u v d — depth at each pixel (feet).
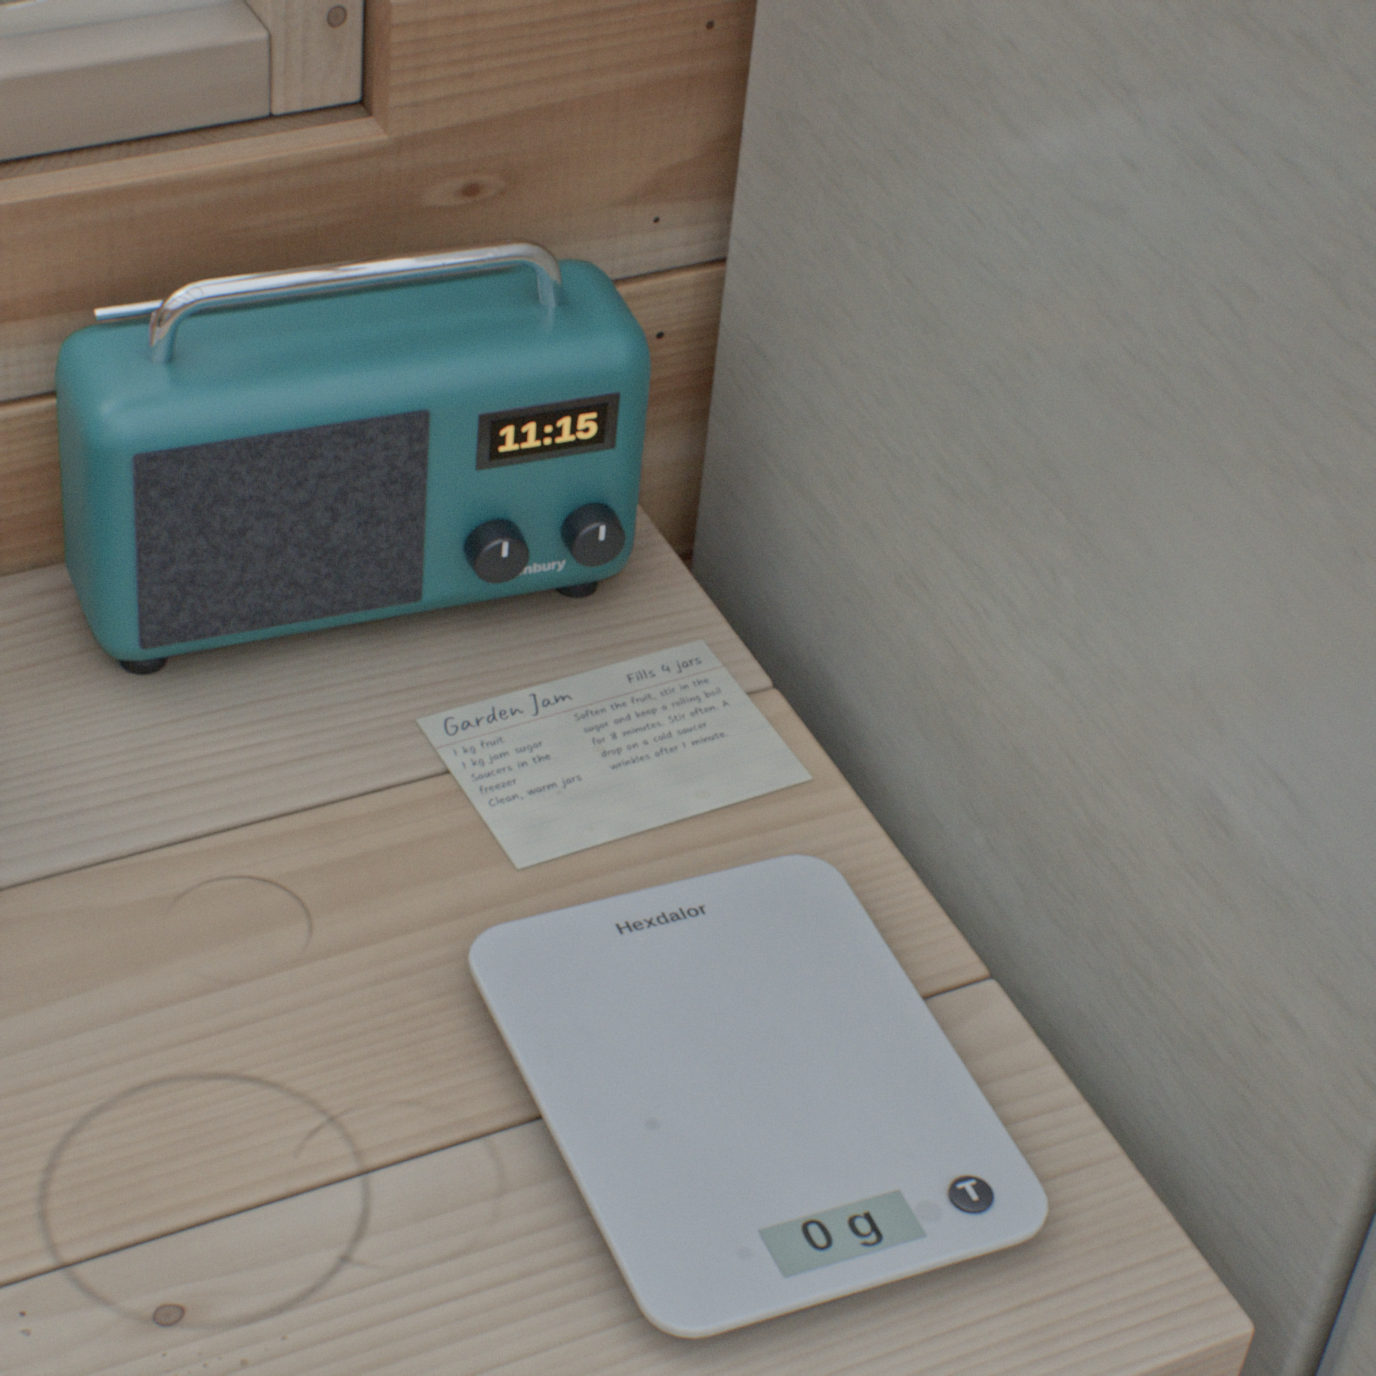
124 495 4.328
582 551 4.640
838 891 4.307
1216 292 3.691
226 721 4.548
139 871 4.298
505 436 4.504
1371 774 3.636
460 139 4.652
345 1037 4.099
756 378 4.887
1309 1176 3.965
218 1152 3.932
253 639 4.597
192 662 4.640
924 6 4.149
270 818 4.415
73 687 4.574
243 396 4.325
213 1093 4.005
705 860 4.415
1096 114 3.834
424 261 4.410
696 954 4.190
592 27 4.631
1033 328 4.090
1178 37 3.639
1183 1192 4.268
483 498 4.570
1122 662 4.085
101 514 4.356
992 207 4.112
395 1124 3.993
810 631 4.925
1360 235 3.415
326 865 4.340
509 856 4.382
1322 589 3.637
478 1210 3.898
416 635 4.734
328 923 4.255
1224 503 3.780
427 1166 3.945
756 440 4.940
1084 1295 3.882
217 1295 3.763
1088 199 3.896
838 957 4.210
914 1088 4.041
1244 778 3.884
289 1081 4.032
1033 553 4.229
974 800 4.555
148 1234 3.828
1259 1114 4.040
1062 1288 3.887
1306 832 3.787
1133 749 4.111
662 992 4.131
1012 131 4.022
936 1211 3.887
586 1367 3.731
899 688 4.690
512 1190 3.928
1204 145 3.642
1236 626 3.820
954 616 4.477
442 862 4.365
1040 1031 4.538
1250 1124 4.066
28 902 4.234
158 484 4.322
